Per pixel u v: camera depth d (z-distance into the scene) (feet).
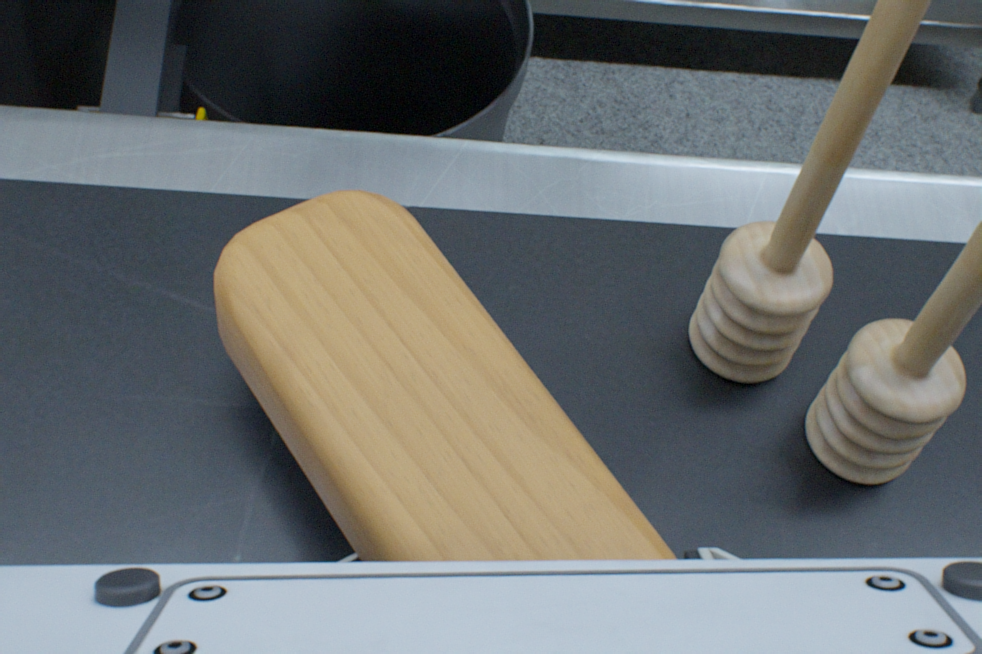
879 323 0.725
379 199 0.698
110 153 0.840
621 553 0.595
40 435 0.719
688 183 0.883
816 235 0.868
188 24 3.337
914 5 0.569
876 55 0.596
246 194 0.834
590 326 0.804
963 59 5.209
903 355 0.696
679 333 0.809
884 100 5.023
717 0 4.697
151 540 0.692
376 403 0.625
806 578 0.400
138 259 0.793
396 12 3.711
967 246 0.626
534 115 4.763
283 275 0.661
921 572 0.404
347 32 3.792
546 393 0.644
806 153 4.814
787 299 0.726
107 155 0.838
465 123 2.999
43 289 0.773
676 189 0.879
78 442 0.719
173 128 0.858
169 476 0.714
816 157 0.659
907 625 0.364
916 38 4.818
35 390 0.734
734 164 0.898
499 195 0.858
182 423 0.733
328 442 0.613
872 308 0.838
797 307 0.726
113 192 0.820
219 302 0.662
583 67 4.934
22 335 0.753
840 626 0.364
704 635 0.359
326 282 0.662
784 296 0.726
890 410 0.695
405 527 0.590
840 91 0.626
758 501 0.748
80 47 2.620
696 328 0.799
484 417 0.627
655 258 0.841
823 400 0.759
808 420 0.773
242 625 0.371
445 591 0.394
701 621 0.369
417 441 0.616
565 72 4.908
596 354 0.793
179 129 0.858
